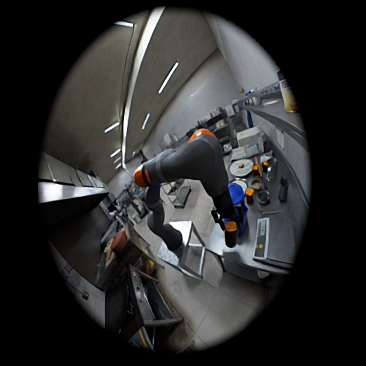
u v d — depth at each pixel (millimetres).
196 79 2199
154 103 2819
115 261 763
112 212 3261
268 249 171
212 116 2594
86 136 1308
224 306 398
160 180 380
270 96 254
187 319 451
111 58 505
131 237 1077
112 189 6975
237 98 1743
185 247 707
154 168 364
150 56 756
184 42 844
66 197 357
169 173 301
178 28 508
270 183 387
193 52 1188
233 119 2229
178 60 1339
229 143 2497
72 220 763
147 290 840
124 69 846
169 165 280
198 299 617
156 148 6510
